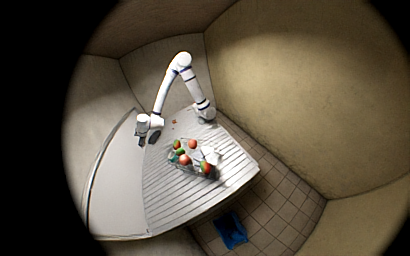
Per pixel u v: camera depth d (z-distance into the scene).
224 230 0.637
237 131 2.089
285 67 0.628
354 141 0.379
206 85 2.091
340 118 0.449
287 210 0.891
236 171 0.666
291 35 0.367
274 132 1.287
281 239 0.572
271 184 1.226
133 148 0.520
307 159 0.972
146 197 0.365
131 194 0.235
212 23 0.716
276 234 0.645
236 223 0.638
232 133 2.046
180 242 0.331
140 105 1.025
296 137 0.987
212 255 0.389
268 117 1.226
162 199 0.416
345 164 0.502
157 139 0.903
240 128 2.161
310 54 0.382
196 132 0.996
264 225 0.772
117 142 0.282
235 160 0.737
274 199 1.047
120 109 0.420
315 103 0.600
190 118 1.215
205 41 1.190
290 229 0.662
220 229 0.598
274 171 1.385
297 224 0.694
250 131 1.868
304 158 1.013
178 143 0.530
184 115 1.298
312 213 0.754
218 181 0.602
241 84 1.274
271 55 0.640
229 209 0.960
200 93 0.670
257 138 1.788
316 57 0.362
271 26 0.398
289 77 0.665
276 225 0.749
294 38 0.372
